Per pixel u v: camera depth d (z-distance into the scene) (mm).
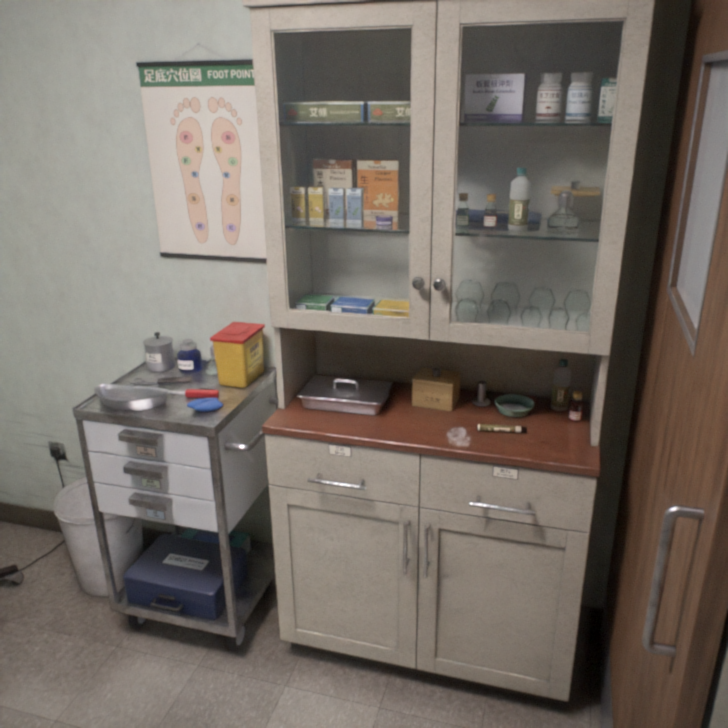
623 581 1845
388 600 2067
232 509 2089
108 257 2376
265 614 2467
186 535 2572
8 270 2517
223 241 2226
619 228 1585
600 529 2225
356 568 2057
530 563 1881
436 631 2059
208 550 2422
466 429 1911
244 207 2162
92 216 2335
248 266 2238
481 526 1873
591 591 2318
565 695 2000
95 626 2423
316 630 2194
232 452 2052
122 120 2176
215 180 2157
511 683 2040
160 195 2229
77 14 2092
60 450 2771
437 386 2003
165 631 2397
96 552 2470
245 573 2438
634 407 1972
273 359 2338
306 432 1913
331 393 2037
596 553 2261
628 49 1453
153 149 2178
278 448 1969
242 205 2162
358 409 1998
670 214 1630
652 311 1784
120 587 2571
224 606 2297
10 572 2573
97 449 2077
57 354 2596
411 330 1821
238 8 1952
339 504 1980
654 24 1689
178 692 2155
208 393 2109
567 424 1931
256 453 2222
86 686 2181
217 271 2276
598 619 2341
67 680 2204
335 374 2275
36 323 2570
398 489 1905
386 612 2086
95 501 2157
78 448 2740
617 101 1494
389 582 2042
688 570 1068
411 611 2048
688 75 1558
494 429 1888
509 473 1789
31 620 2454
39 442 2789
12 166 2352
